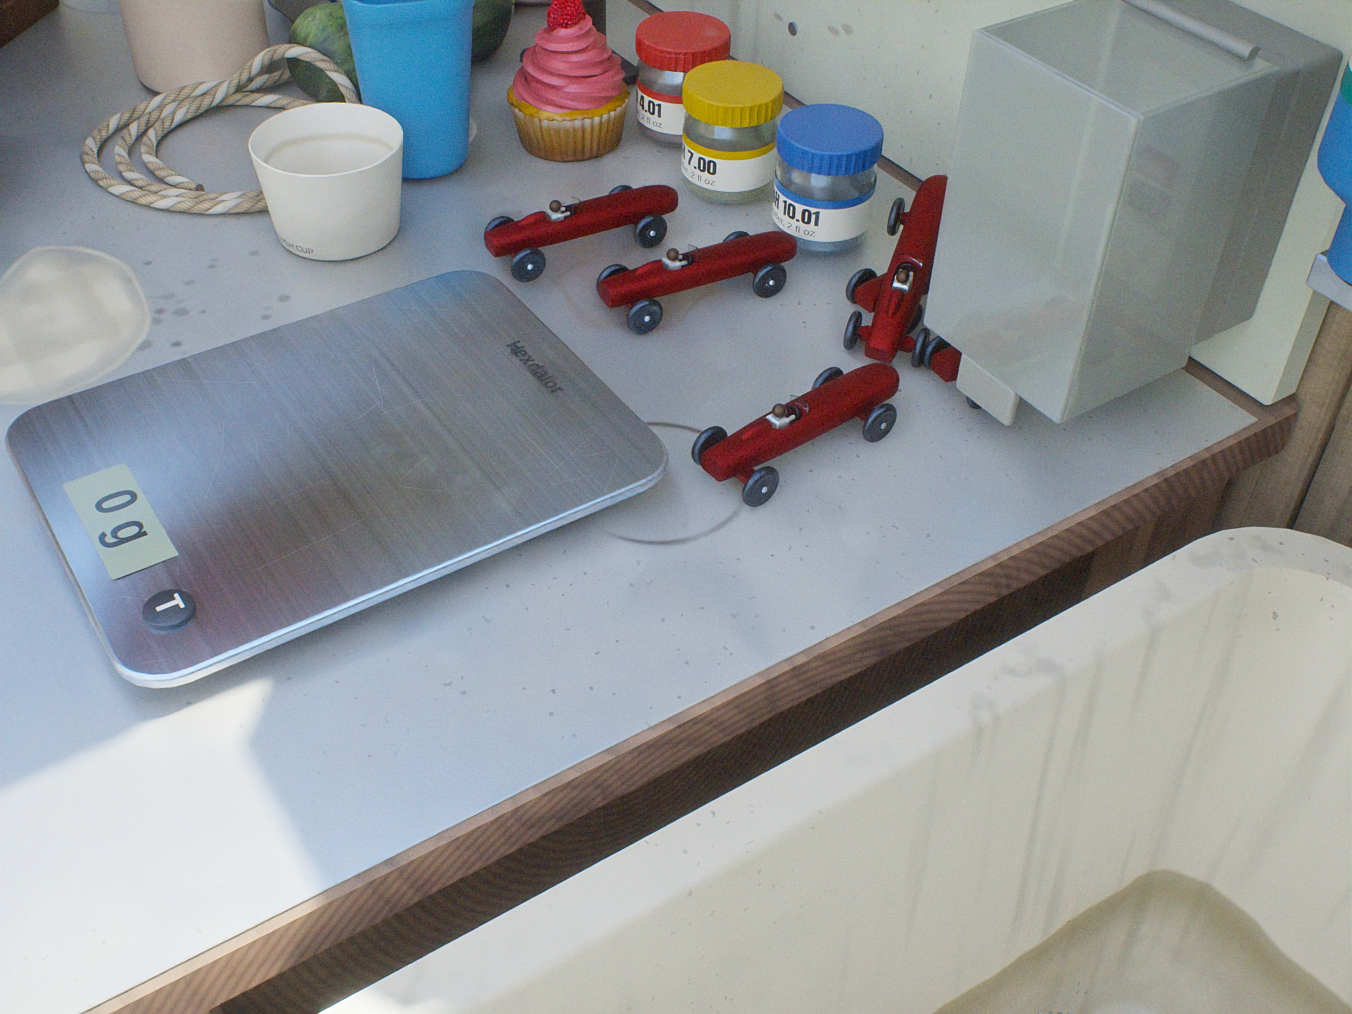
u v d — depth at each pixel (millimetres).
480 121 812
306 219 684
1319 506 652
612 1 936
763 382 638
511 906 577
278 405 592
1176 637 577
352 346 623
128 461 564
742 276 700
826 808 496
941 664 665
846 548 560
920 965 603
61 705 496
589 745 487
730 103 706
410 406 593
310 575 520
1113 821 638
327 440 576
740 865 481
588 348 655
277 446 572
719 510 575
